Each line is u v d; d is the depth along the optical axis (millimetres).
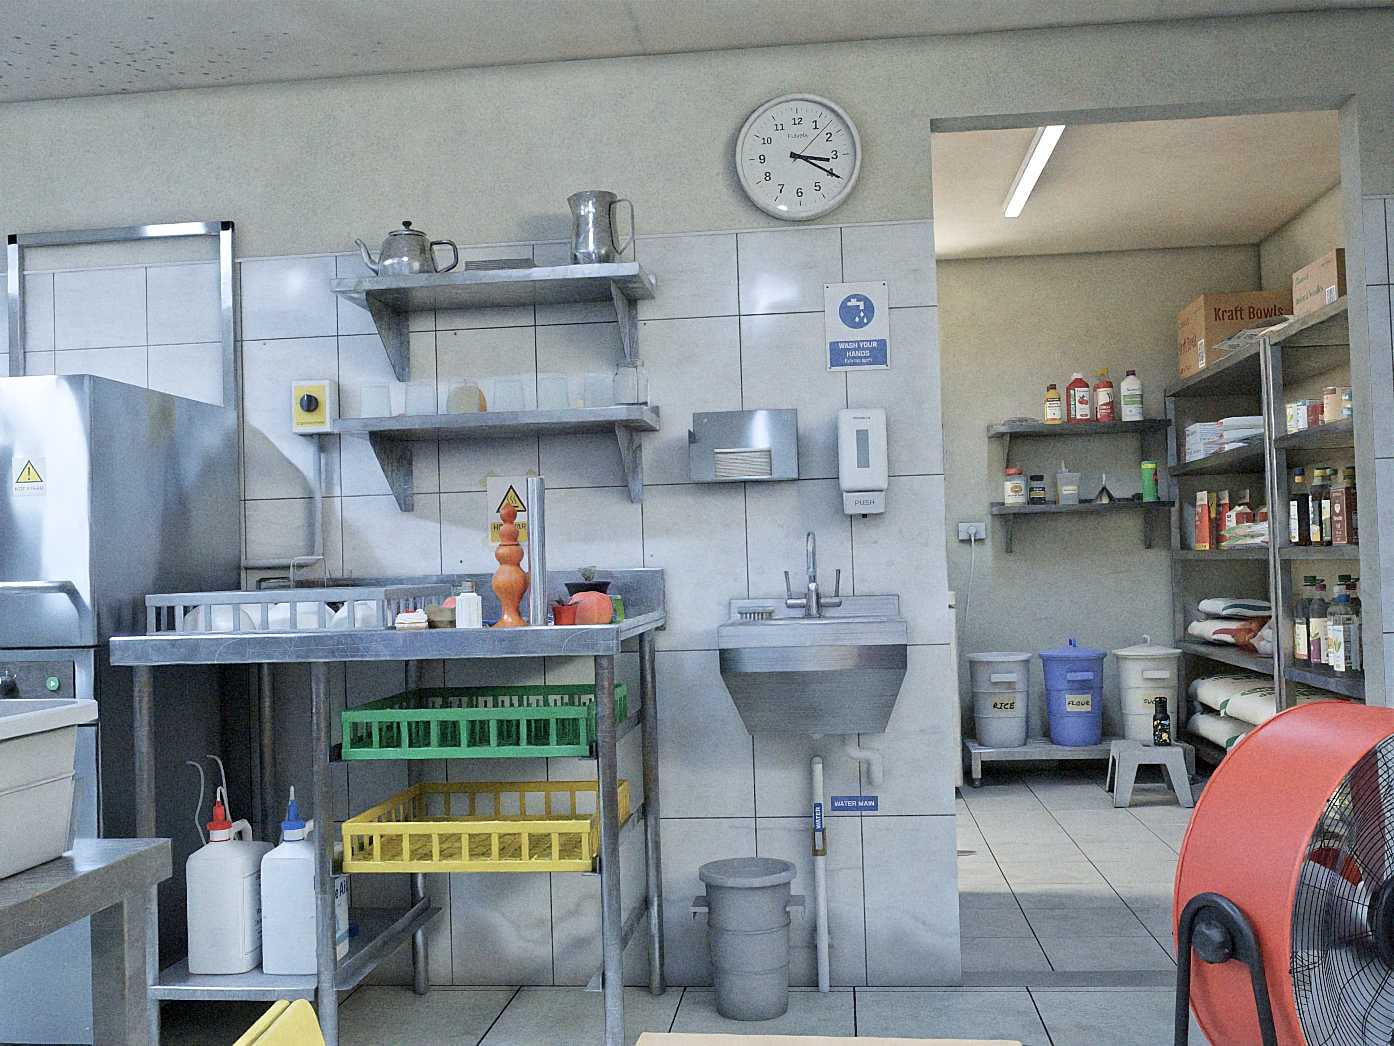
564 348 3362
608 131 3368
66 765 1332
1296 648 4931
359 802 3386
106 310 3492
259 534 3432
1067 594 6391
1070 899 3994
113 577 2785
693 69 3349
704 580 3310
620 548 3334
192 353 3464
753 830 3280
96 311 3495
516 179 3389
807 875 3264
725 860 3191
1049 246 6274
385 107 3430
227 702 3280
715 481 3265
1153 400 6374
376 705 2920
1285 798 2019
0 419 2733
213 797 3189
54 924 1208
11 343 3489
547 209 3379
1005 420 6229
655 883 3226
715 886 3045
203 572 3183
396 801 3027
